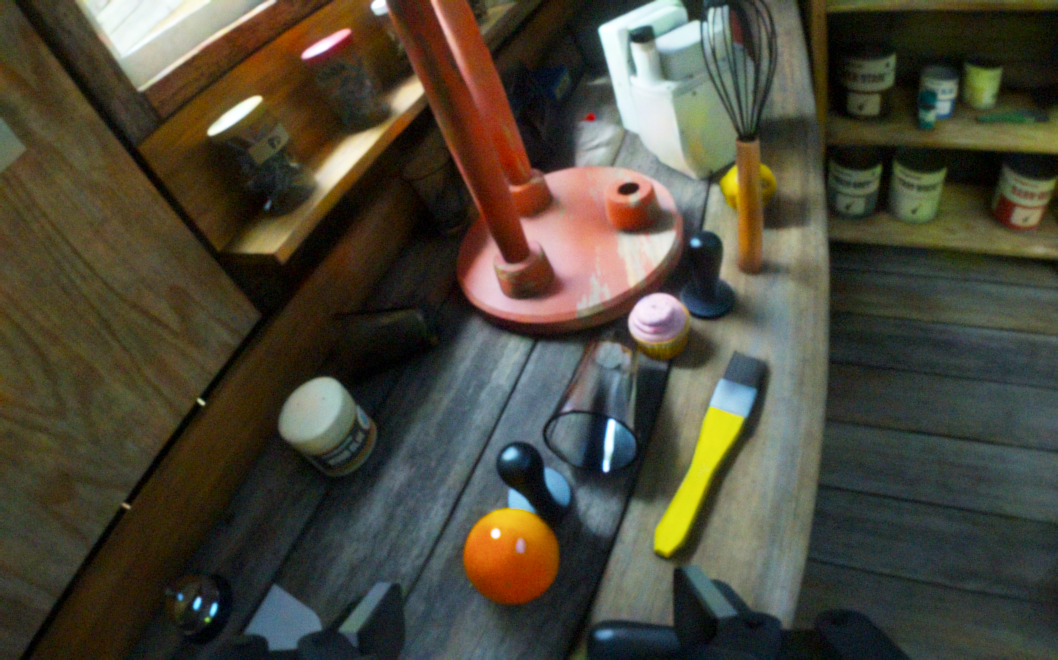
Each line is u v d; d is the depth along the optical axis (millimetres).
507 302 585
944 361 1019
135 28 2702
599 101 902
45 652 408
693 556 348
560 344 555
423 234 828
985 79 885
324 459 534
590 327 541
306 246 798
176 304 534
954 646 644
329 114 676
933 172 1083
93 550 538
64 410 440
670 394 454
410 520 482
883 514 894
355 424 541
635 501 401
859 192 1270
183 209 530
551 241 626
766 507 345
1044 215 977
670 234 546
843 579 857
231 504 596
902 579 787
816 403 377
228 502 600
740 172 426
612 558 377
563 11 1233
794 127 623
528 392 530
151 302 509
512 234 534
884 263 1295
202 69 530
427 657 380
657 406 455
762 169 512
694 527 363
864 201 1284
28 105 380
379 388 629
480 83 567
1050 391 803
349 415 532
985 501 772
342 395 533
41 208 406
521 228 540
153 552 517
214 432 578
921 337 1094
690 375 457
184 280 539
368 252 758
